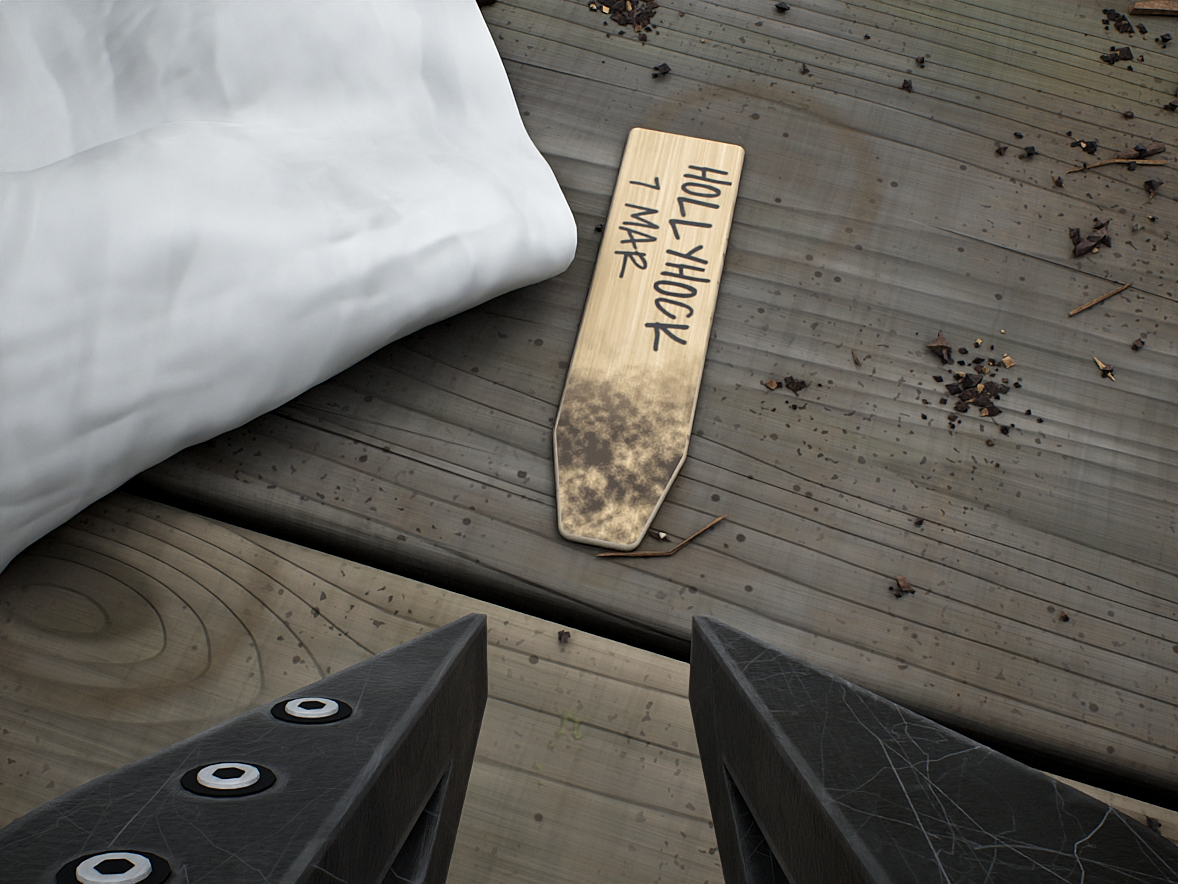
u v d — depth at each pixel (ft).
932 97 1.086
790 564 0.869
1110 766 0.819
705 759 0.451
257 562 0.853
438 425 0.910
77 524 0.861
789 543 0.877
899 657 0.840
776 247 1.001
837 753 0.334
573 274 0.980
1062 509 0.899
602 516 0.872
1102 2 1.152
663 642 0.858
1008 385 0.947
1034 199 1.036
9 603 0.832
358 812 0.308
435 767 0.395
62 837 0.277
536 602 0.865
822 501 0.894
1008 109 1.083
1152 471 0.917
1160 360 0.964
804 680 0.392
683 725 0.812
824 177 1.038
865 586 0.864
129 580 0.843
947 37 1.122
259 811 0.295
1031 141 1.067
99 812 0.290
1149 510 0.901
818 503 0.893
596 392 0.920
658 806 0.786
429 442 0.903
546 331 0.953
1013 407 0.938
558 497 0.879
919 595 0.862
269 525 0.891
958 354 0.959
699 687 0.458
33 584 0.839
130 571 0.846
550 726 0.808
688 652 0.859
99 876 0.257
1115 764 0.817
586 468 0.890
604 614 0.855
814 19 1.126
